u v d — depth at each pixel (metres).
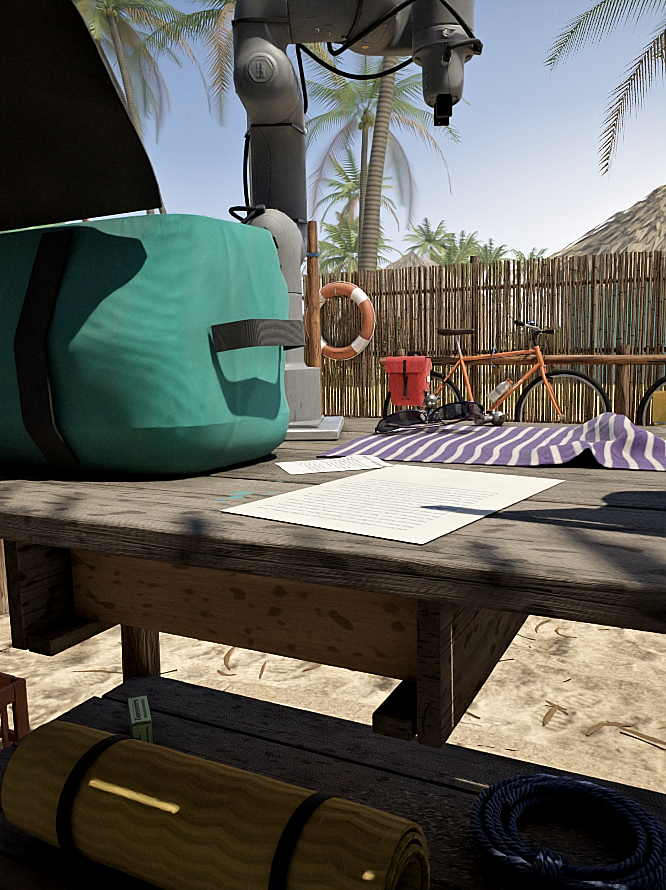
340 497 0.568
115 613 0.817
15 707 1.430
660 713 1.751
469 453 0.781
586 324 5.427
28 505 0.568
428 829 0.928
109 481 0.665
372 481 0.632
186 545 0.477
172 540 0.482
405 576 0.410
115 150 0.590
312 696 1.859
